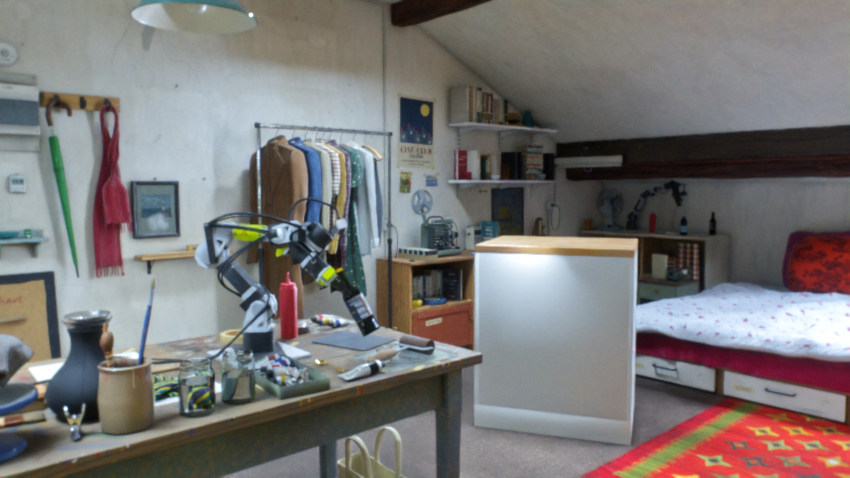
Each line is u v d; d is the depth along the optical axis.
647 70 4.329
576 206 6.162
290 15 4.019
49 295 3.185
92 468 1.156
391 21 4.551
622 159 5.331
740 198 5.489
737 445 3.041
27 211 3.125
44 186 3.168
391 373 1.639
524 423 3.219
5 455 1.120
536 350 3.173
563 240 3.504
